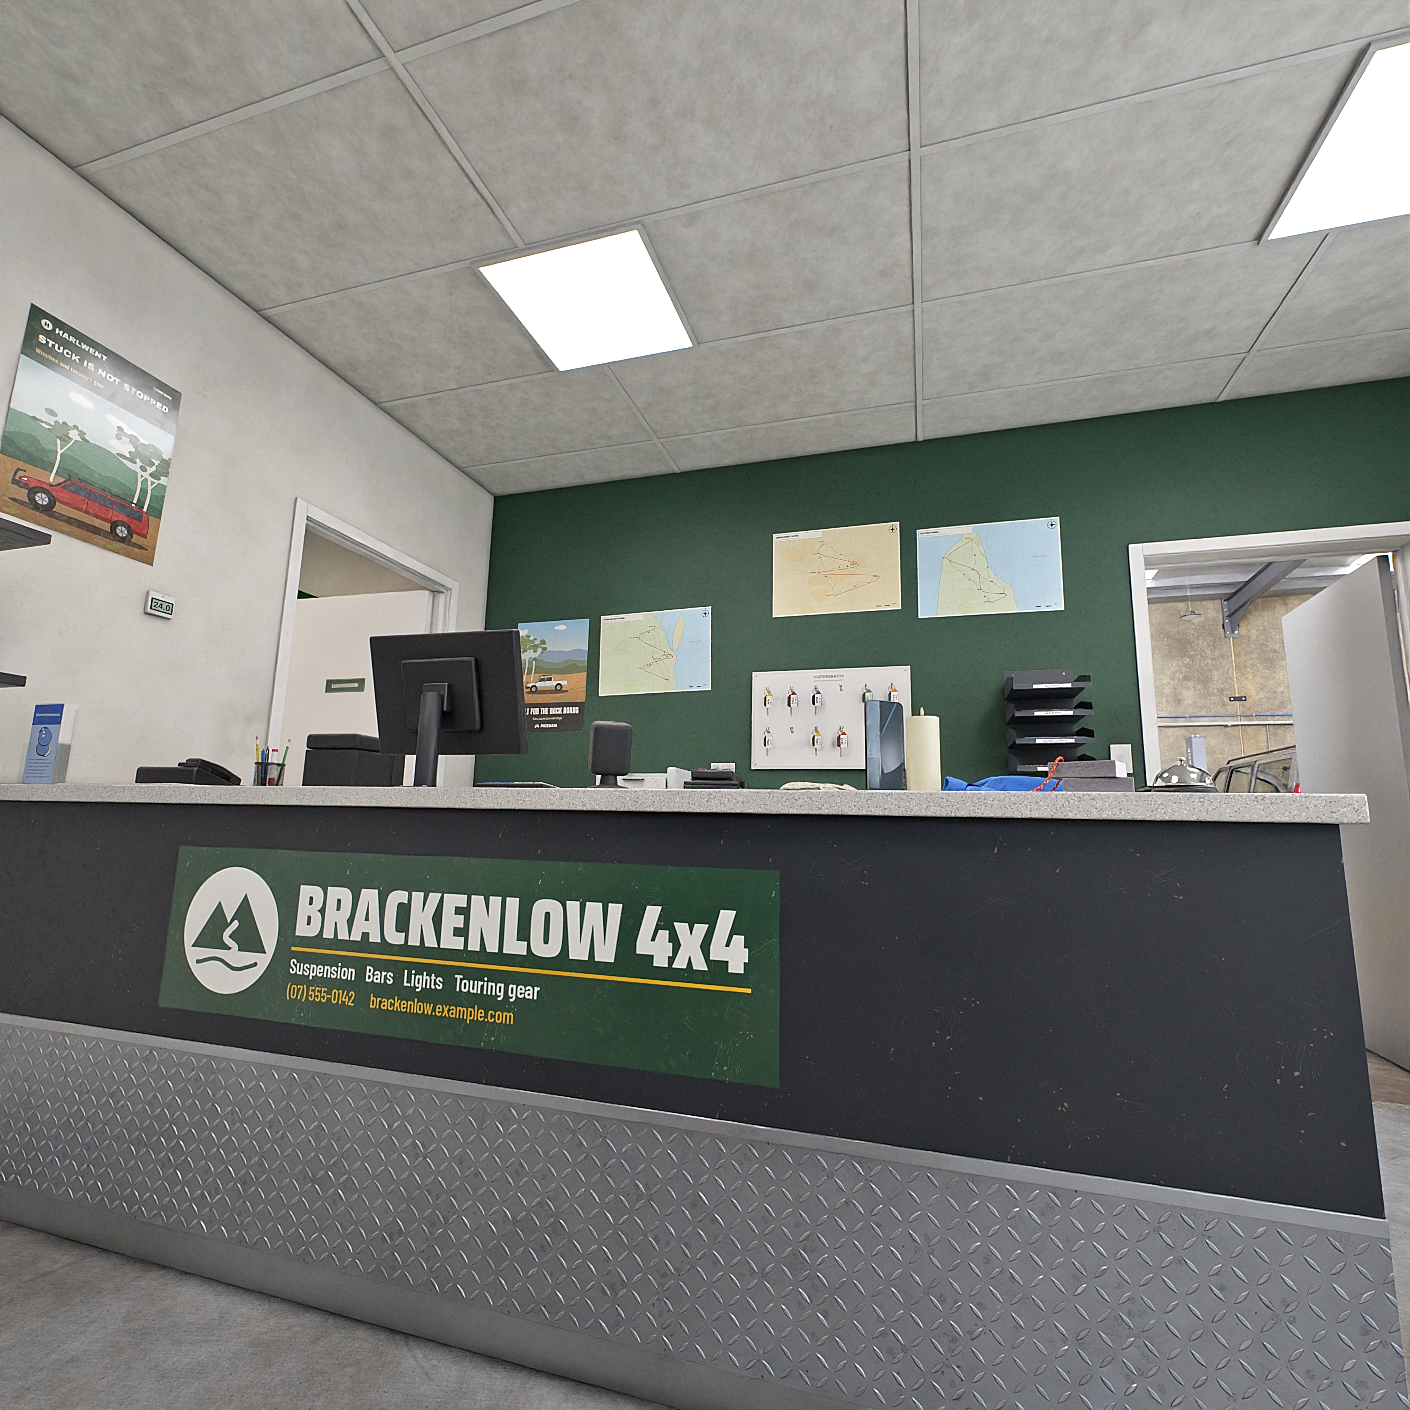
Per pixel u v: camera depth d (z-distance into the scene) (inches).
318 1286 52.21
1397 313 98.32
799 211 84.33
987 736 121.21
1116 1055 38.48
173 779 80.12
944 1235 39.45
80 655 80.45
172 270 91.62
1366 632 118.49
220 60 68.98
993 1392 37.65
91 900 62.64
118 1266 56.24
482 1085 48.82
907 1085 41.25
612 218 85.91
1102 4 62.62
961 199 82.22
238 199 84.49
